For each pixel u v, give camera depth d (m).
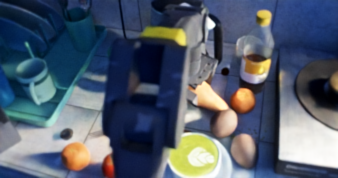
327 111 0.671
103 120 0.374
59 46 1.003
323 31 0.863
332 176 0.615
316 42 0.895
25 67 0.820
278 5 0.846
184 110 0.399
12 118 0.796
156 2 0.757
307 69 0.760
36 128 0.792
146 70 0.403
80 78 0.899
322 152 0.606
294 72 0.760
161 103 0.360
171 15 0.508
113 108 0.373
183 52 0.358
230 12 0.903
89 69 0.933
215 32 0.744
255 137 0.743
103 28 1.037
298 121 0.660
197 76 0.706
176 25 0.458
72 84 0.856
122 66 0.369
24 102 0.845
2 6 0.861
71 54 0.972
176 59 0.357
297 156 0.604
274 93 0.833
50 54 0.978
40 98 0.809
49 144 0.757
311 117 0.665
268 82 0.861
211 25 0.622
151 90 0.863
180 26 0.460
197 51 0.628
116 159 0.375
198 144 0.660
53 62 0.951
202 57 0.749
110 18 1.037
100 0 0.994
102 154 0.732
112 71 0.371
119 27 1.055
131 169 0.372
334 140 0.622
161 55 0.389
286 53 0.808
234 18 0.914
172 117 0.357
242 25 0.923
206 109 0.808
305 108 0.679
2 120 0.693
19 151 0.746
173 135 0.359
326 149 0.610
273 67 0.900
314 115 0.664
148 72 0.403
